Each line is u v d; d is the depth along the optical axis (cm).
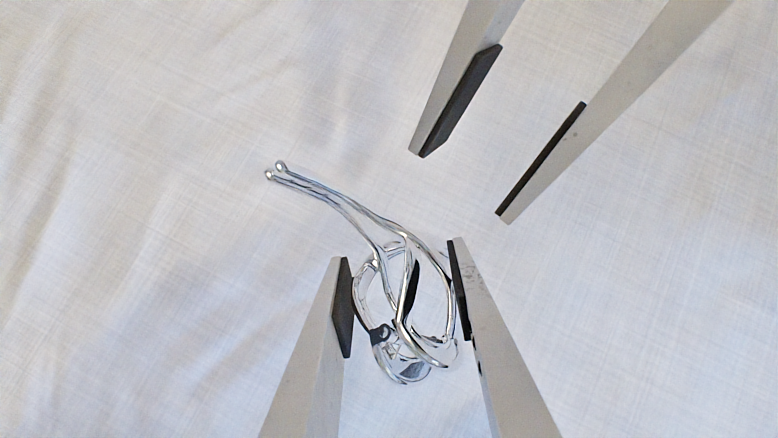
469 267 14.4
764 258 29.0
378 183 30.1
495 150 30.7
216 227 29.3
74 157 30.4
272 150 30.6
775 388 27.0
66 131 30.9
